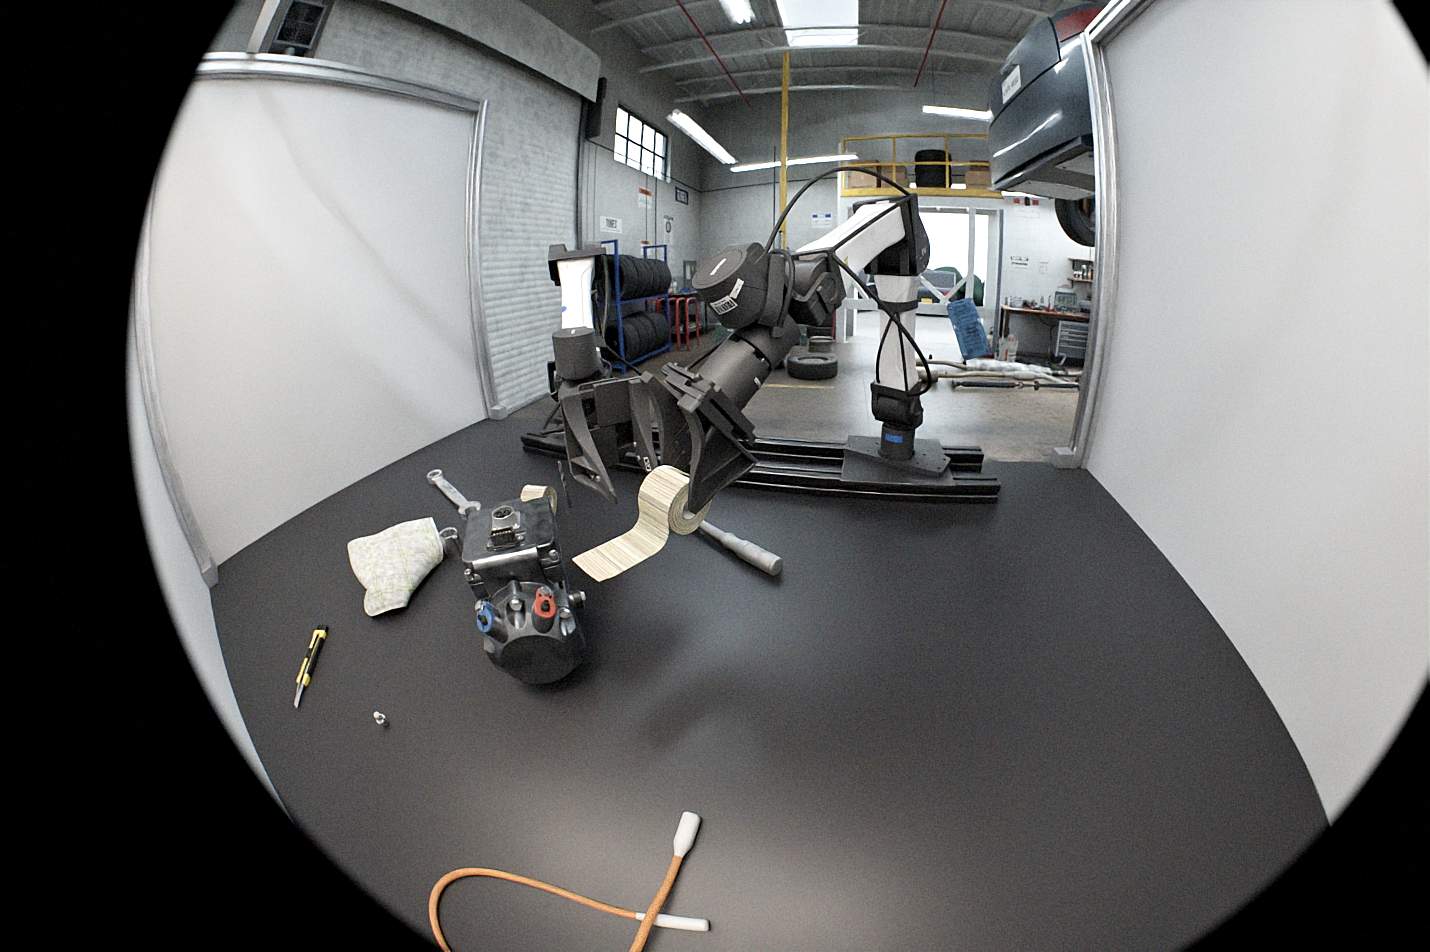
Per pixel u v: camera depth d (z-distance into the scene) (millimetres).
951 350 6662
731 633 391
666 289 5933
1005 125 2058
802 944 72
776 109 7327
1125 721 217
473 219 821
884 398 677
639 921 72
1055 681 293
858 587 471
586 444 366
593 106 3968
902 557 527
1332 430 171
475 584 272
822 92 6905
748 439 375
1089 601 393
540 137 3333
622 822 158
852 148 7014
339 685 131
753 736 265
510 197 3101
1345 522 130
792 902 110
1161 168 457
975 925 72
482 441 815
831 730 274
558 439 767
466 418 893
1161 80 389
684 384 326
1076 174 1858
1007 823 158
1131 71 460
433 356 772
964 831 160
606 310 564
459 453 735
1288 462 233
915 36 4841
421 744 141
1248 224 291
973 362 5095
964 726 265
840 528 599
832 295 421
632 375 4853
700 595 446
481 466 695
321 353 428
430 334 757
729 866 138
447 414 823
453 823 85
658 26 4356
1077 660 311
